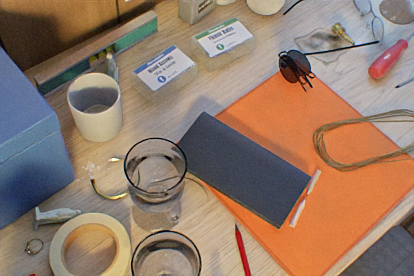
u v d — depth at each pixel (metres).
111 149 0.753
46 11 0.757
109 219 0.670
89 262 0.662
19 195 0.646
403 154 0.779
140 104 0.799
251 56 0.868
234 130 0.758
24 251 0.664
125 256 0.645
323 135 0.787
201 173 0.721
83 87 0.741
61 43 0.827
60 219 0.673
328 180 0.746
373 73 0.846
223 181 0.715
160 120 0.786
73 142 0.755
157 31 0.880
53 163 0.647
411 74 0.872
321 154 0.763
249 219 0.704
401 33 0.922
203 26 0.897
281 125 0.791
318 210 0.719
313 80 0.843
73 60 0.786
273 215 0.693
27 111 0.573
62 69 0.775
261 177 0.720
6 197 0.628
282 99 0.818
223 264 0.673
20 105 0.577
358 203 0.729
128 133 0.770
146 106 0.798
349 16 0.936
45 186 0.674
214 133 0.751
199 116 0.763
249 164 0.729
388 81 0.860
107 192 0.716
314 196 0.730
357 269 1.610
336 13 0.937
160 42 0.870
